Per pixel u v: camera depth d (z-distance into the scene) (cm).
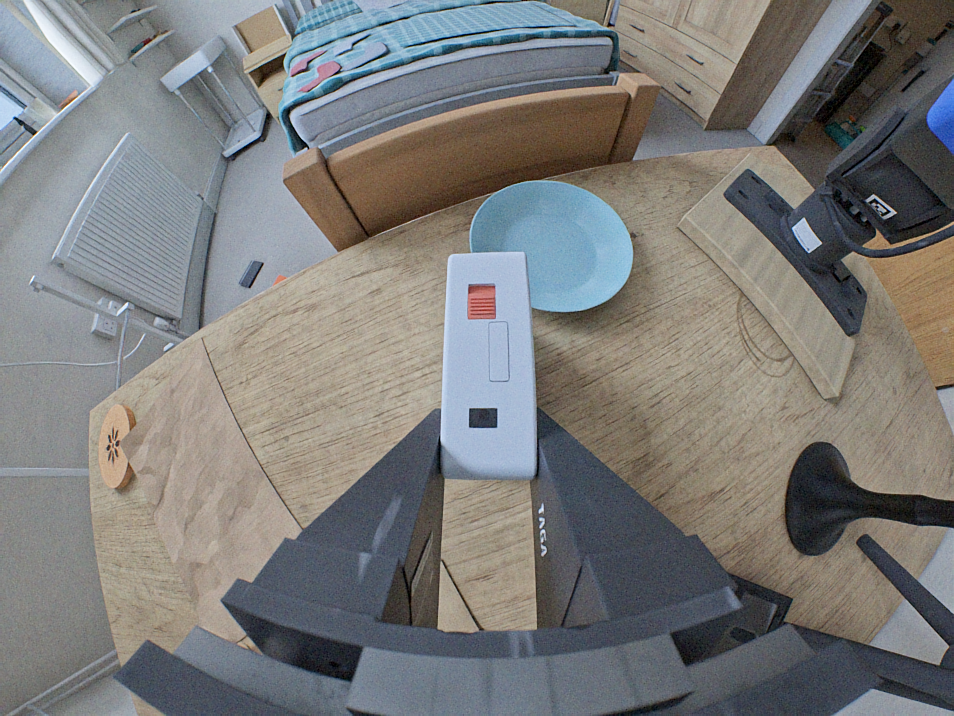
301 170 16.2
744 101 104.4
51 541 27.2
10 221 28.8
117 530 16.8
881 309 15.9
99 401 54.9
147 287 81.0
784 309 16.0
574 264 20.0
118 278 66.6
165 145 99.1
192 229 114.8
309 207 19.1
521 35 70.2
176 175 109.2
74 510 36.0
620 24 125.7
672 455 15.8
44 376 37.9
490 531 15.7
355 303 21.2
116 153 63.5
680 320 18.4
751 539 13.1
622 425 16.8
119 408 20.1
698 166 23.1
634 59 137.6
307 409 19.1
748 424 15.6
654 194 22.1
